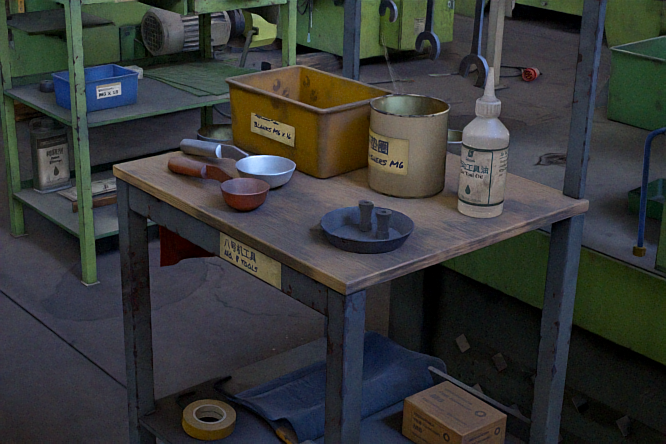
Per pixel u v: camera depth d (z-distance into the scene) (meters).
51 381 2.464
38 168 3.159
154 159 1.374
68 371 2.508
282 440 1.420
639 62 1.948
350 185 1.303
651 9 5.631
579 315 1.493
